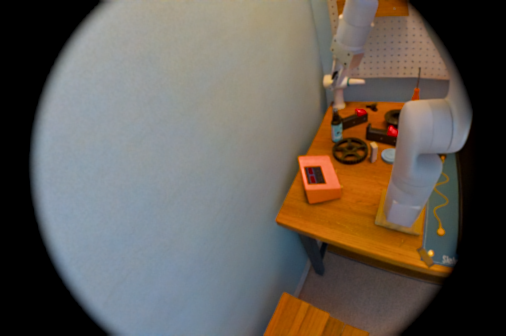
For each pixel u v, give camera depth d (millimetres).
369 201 555
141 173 289
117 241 270
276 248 753
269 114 559
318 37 773
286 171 715
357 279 1074
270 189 635
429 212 466
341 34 426
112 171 254
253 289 652
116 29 222
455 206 443
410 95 755
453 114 247
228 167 450
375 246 470
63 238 209
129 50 243
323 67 864
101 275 253
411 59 636
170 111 312
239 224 522
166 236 341
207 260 440
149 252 317
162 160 315
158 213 322
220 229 461
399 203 414
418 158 334
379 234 485
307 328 634
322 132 819
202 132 373
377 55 711
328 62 835
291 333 639
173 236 354
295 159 766
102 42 213
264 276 707
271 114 568
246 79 453
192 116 349
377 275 1047
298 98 702
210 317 479
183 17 297
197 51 333
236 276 551
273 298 825
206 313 463
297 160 785
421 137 273
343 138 723
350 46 435
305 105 765
